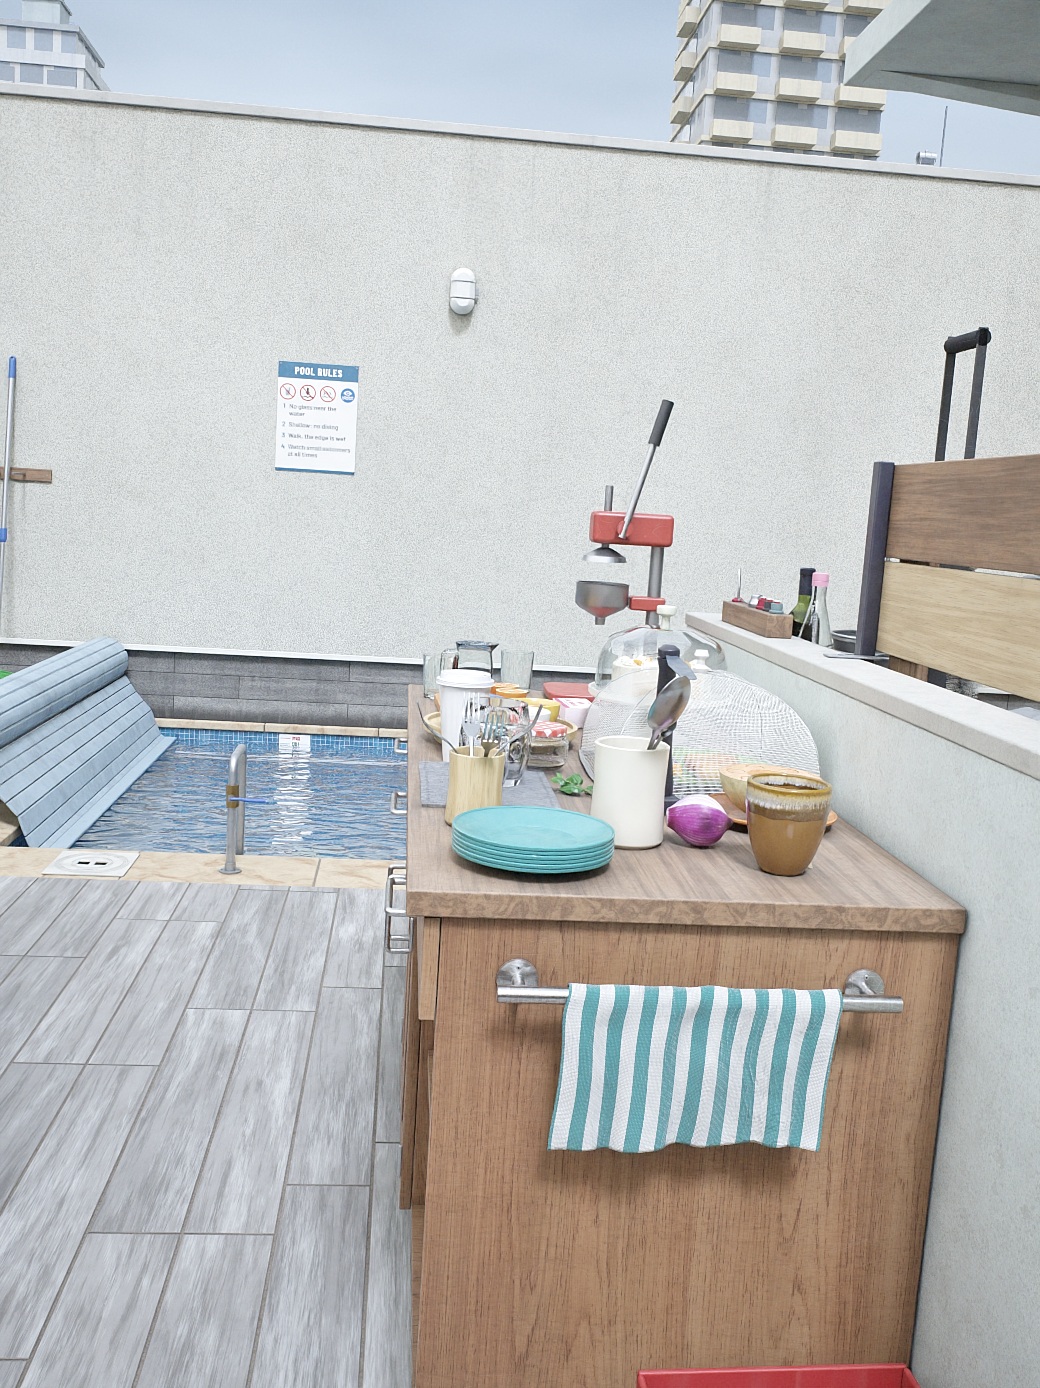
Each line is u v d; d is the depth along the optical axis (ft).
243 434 20.617
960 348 6.322
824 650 7.009
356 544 21.034
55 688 16.690
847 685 5.871
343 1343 5.809
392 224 20.329
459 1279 4.620
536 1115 4.550
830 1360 4.799
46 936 10.754
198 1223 6.688
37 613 20.763
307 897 12.243
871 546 6.661
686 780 6.384
